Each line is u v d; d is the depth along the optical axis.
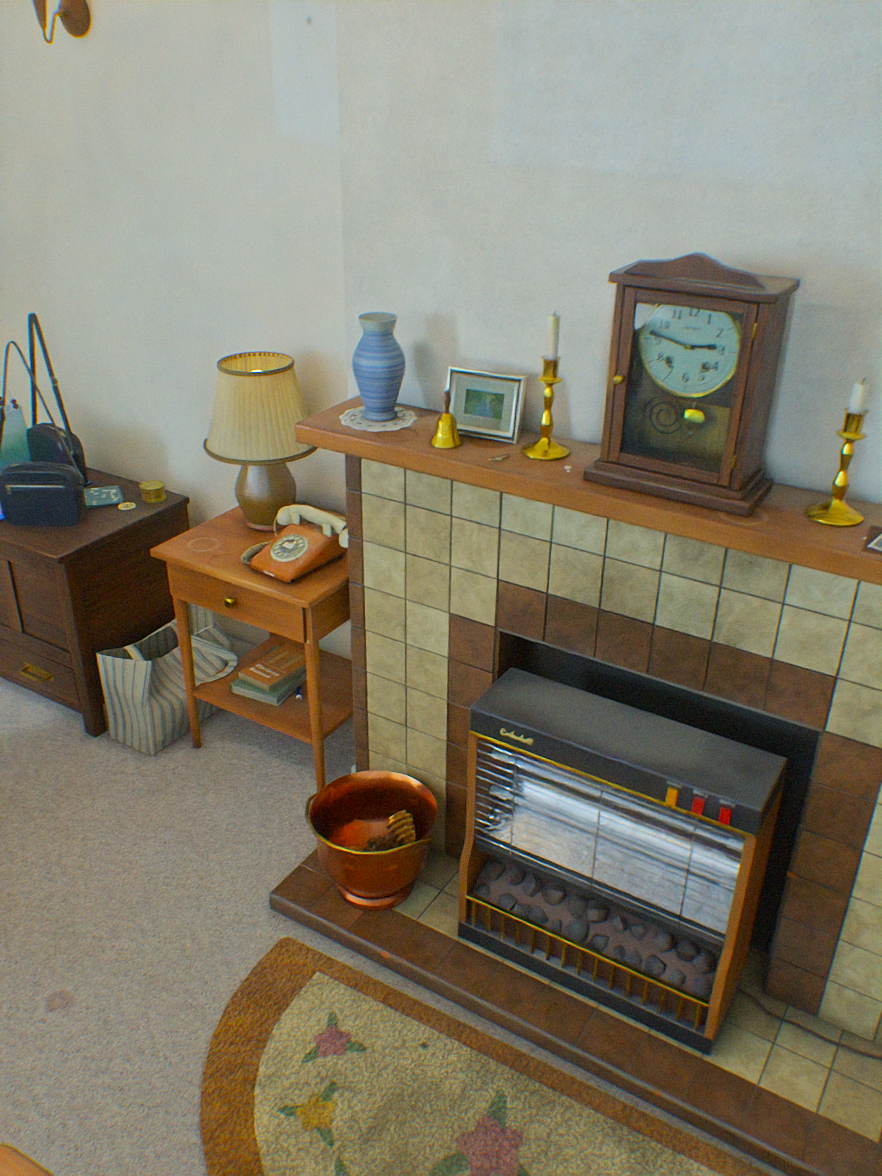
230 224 2.479
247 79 2.288
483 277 1.845
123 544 2.678
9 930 2.182
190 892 2.285
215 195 2.467
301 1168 1.723
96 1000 2.027
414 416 1.974
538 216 1.743
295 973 2.081
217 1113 1.810
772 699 1.731
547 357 1.731
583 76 1.611
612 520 1.753
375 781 2.282
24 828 2.461
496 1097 1.843
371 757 2.336
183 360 2.748
